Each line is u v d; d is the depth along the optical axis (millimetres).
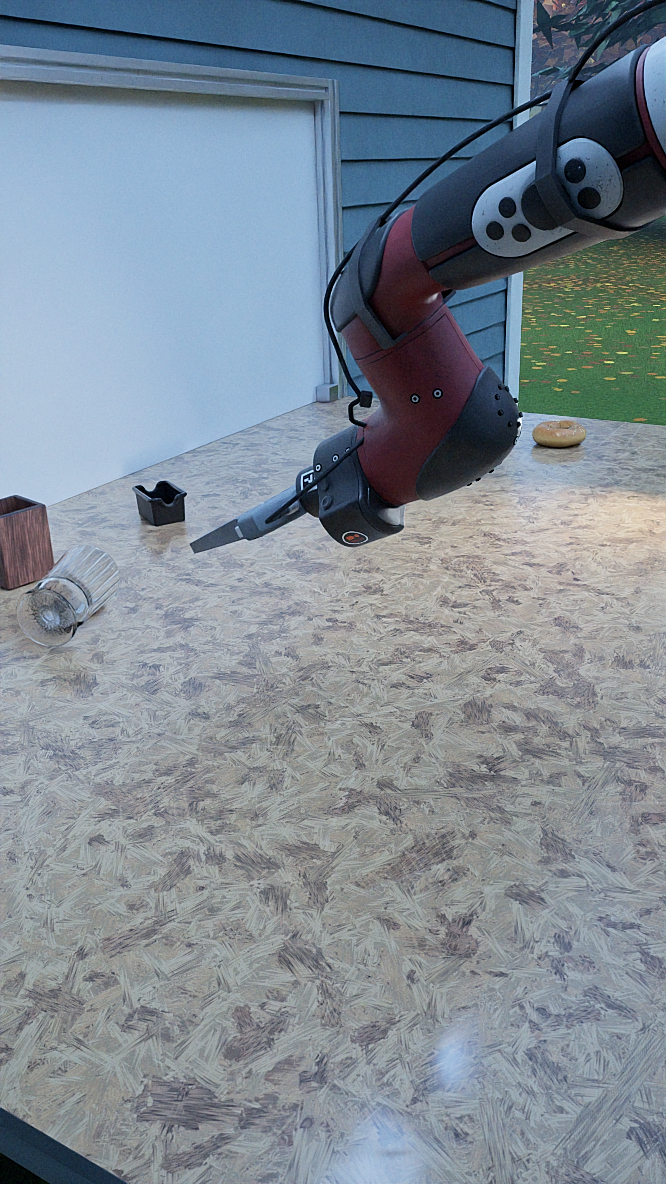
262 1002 649
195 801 858
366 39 2308
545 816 824
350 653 1109
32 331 1541
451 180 665
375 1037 620
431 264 692
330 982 663
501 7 2927
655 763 891
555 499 1589
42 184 1510
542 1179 531
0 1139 621
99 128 1589
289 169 2058
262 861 781
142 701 1022
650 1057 600
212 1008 645
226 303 1952
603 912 717
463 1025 627
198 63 1827
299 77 1966
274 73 1896
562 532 1448
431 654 1101
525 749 918
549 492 1624
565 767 889
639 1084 583
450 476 808
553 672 1054
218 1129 564
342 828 817
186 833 817
